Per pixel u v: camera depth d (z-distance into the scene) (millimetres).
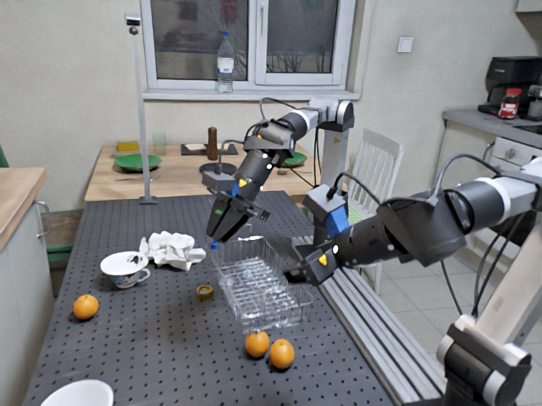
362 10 2538
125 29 2268
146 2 2359
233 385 829
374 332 944
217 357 892
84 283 1120
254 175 808
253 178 808
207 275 1168
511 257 2403
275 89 2683
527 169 592
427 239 479
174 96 2404
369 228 538
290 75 2652
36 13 2167
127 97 2385
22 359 1383
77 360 882
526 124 2515
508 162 2384
